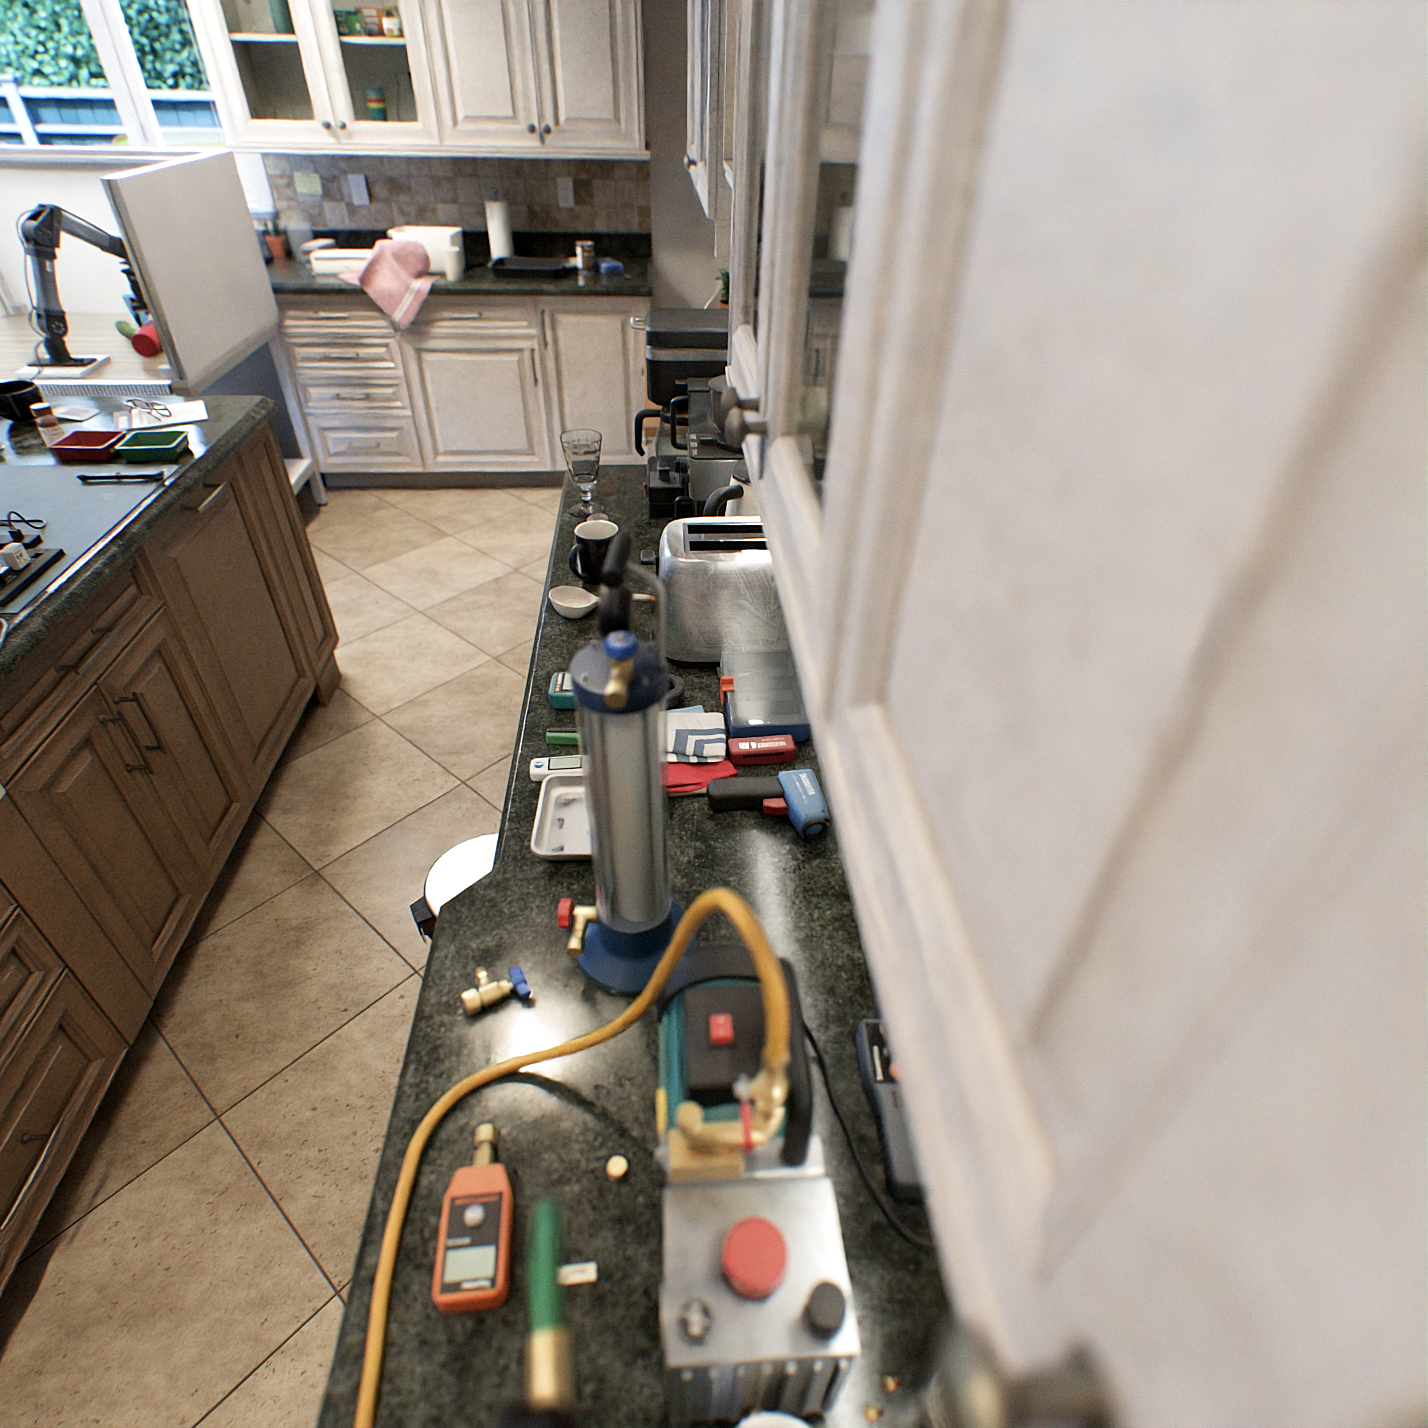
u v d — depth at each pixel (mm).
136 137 3627
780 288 635
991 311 243
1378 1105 120
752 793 1070
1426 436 115
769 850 1037
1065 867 207
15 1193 1387
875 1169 742
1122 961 195
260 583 2279
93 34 3437
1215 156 146
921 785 322
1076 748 200
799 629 580
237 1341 1384
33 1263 1466
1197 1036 155
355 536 3651
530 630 3089
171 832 1841
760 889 988
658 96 3627
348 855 2216
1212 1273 159
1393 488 120
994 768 250
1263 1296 146
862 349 382
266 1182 1577
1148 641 169
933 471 297
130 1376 1345
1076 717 200
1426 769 107
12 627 1395
